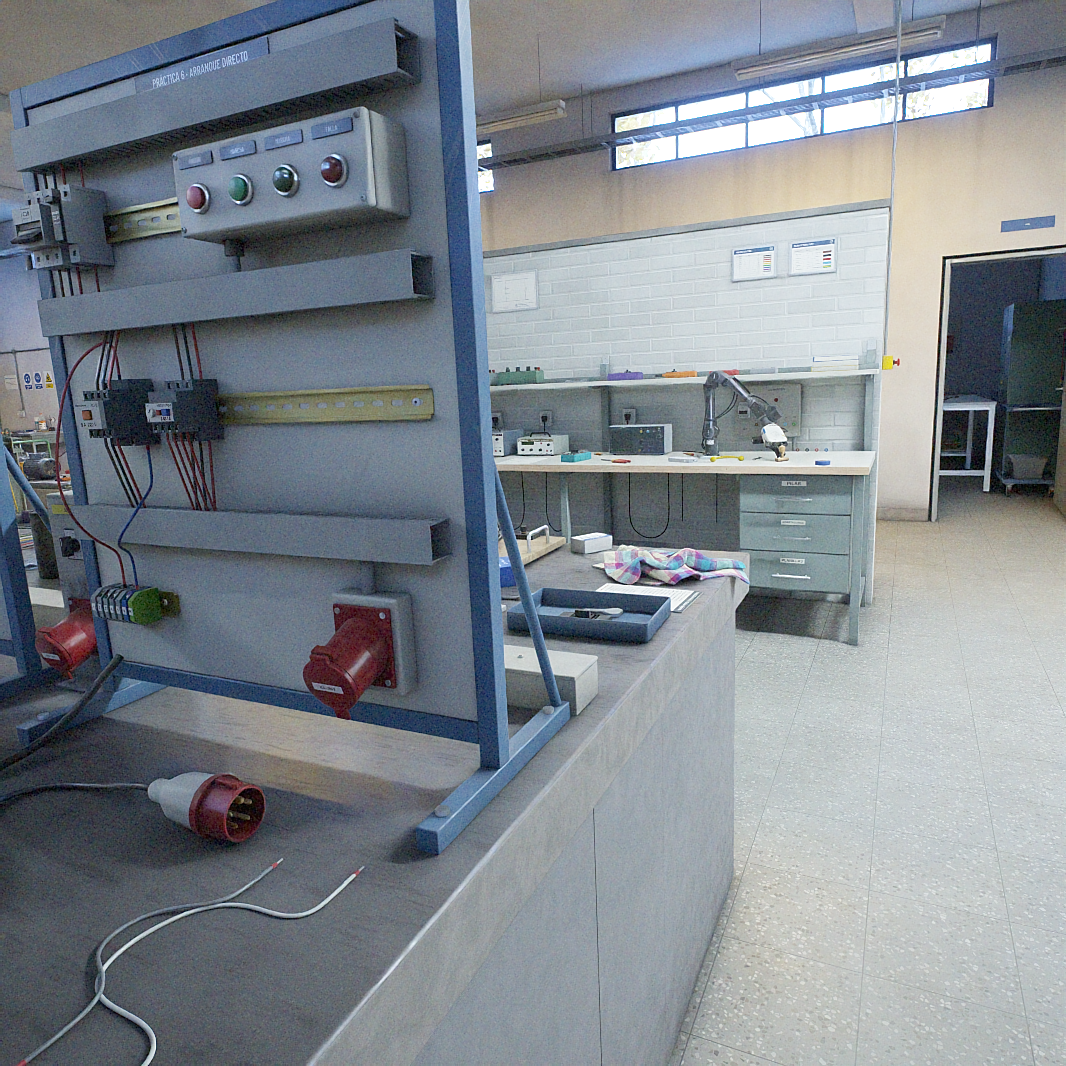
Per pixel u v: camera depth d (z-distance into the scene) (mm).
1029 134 5620
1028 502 7045
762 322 4194
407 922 639
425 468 804
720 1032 1532
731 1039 1514
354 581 876
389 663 830
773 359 4207
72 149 883
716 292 4269
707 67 6451
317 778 884
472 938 700
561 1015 959
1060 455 6711
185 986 580
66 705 1130
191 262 890
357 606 835
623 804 1145
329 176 695
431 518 804
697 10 5432
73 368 934
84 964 608
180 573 1001
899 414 6342
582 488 4848
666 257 4350
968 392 9883
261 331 864
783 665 3421
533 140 7236
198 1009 558
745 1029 1536
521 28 5585
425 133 731
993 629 3757
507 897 761
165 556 1007
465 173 717
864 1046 1485
